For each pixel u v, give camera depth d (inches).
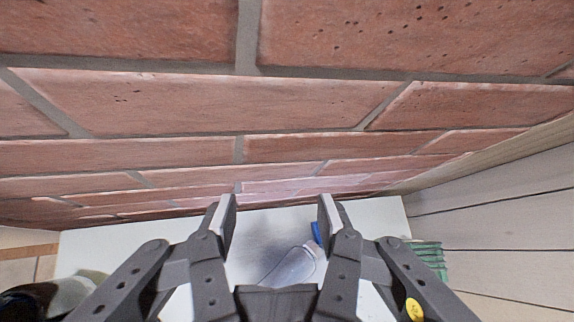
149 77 5.53
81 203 14.70
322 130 9.64
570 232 16.64
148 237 19.75
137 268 3.68
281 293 3.44
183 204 18.76
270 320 3.08
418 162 16.19
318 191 21.48
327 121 8.76
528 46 6.25
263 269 20.86
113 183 12.18
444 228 26.32
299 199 24.34
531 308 19.12
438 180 24.06
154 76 5.55
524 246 19.26
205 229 4.58
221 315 2.87
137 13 4.05
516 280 19.97
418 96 7.84
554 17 5.42
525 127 12.65
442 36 5.48
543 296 18.32
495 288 21.61
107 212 18.08
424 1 4.56
